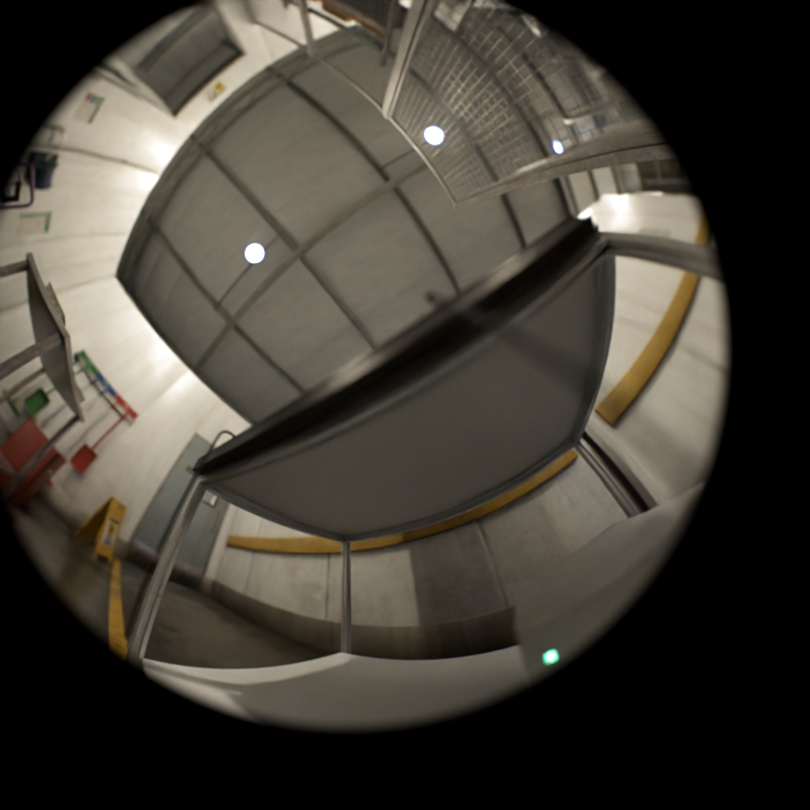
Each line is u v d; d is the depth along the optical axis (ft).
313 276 14.580
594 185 7.031
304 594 2.570
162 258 12.732
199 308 15.373
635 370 1.396
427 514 1.866
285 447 0.945
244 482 1.386
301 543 3.908
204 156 8.916
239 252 13.362
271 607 2.362
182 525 0.922
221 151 8.988
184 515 0.988
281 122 8.370
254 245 11.410
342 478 1.267
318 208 12.132
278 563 3.662
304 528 1.896
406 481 1.324
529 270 0.564
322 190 11.473
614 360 1.971
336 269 14.361
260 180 10.743
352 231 13.011
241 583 3.288
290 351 17.616
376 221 12.641
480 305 0.644
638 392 1.210
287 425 0.923
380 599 1.971
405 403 0.778
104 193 2.610
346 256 13.902
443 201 11.620
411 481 1.330
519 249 12.810
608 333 0.615
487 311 0.654
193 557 3.759
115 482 3.197
